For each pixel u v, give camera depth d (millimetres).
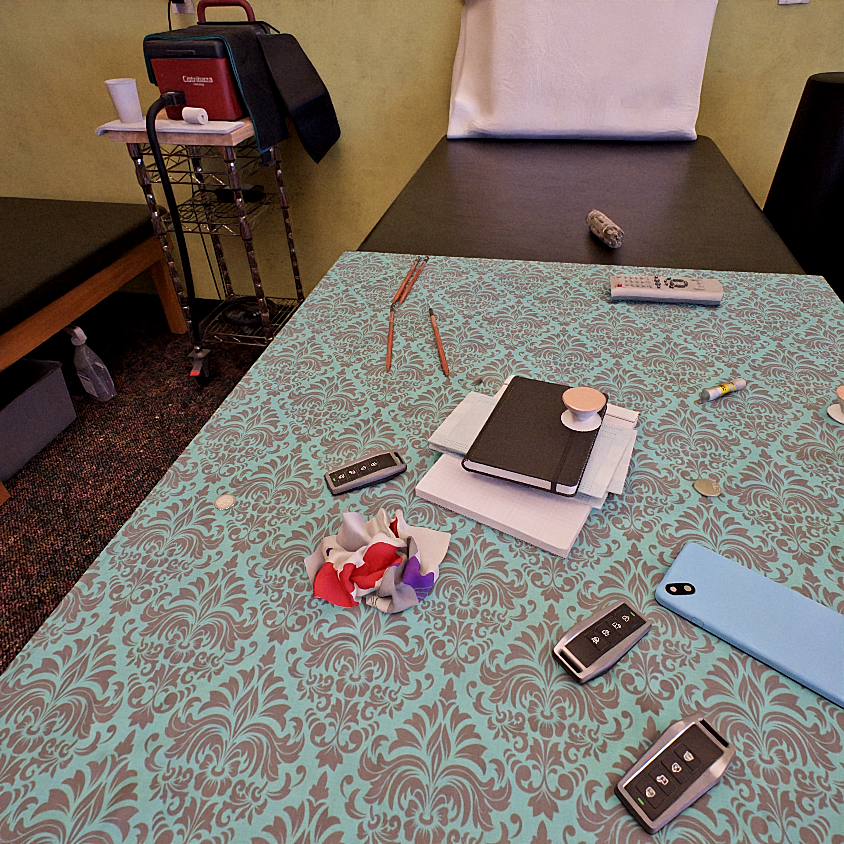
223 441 622
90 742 384
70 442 1839
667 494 543
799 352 726
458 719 388
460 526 519
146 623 451
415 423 637
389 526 508
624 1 1430
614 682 404
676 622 439
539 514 511
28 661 430
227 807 352
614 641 416
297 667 419
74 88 1974
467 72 1633
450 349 756
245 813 349
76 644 439
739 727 380
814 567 475
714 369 703
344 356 750
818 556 484
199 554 503
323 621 448
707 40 1463
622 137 1536
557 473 505
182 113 1530
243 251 2219
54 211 2080
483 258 986
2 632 1317
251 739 382
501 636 434
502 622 443
